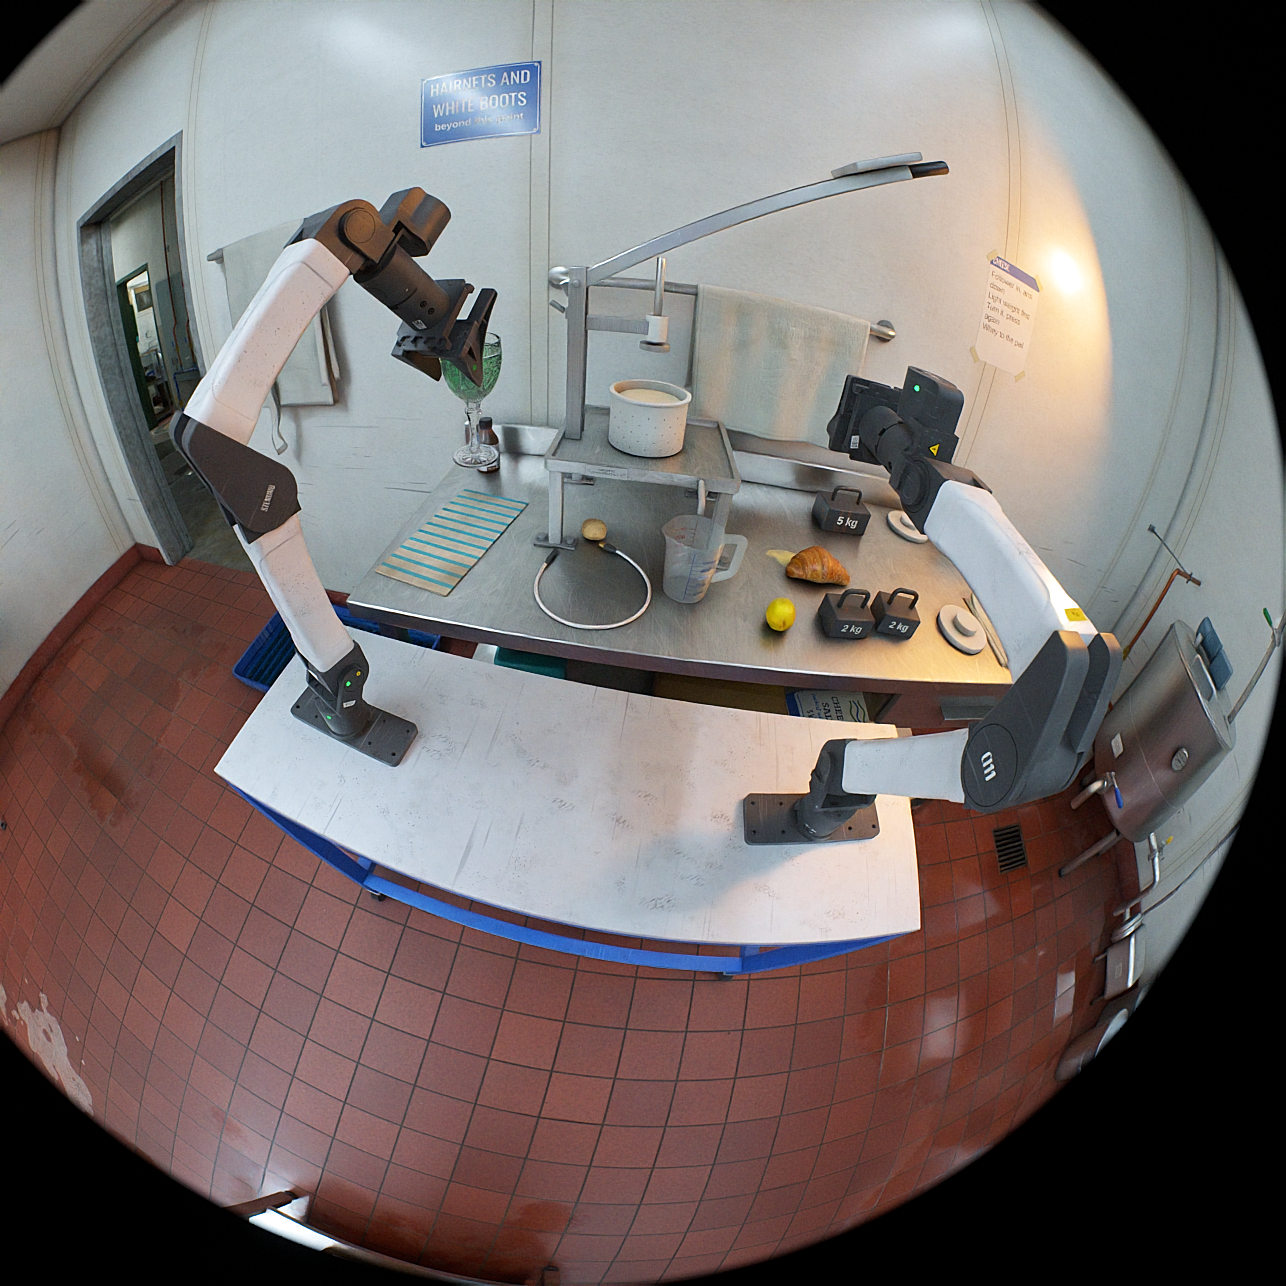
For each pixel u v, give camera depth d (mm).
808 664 651
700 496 709
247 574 2043
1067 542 933
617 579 813
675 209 796
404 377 1173
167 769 1147
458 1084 554
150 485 1824
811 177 664
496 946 896
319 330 1048
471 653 1718
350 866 796
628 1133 432
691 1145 371
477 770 543
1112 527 811
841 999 660
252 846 1016
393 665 674
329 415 1288
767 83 541
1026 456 854
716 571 834
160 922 698
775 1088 479
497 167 794
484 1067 605
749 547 896
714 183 737
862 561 865
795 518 991
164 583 1952
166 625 1711
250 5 353
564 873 439
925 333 793
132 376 1535
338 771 523
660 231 835
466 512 974
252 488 324
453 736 582
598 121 692
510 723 603
